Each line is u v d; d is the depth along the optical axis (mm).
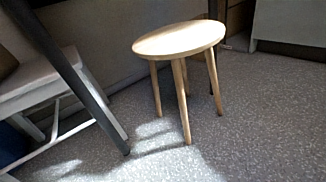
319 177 429
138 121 797
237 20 1317
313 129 543
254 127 606
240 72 938
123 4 890
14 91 400
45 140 853
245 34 1333
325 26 703
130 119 826
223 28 415
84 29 837
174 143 634
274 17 861
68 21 782
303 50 872
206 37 384
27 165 732
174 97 892
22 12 286
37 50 765
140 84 1119
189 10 1165
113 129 542
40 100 455
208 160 543
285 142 529
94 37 882
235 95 782
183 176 518
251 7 1345
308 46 843
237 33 1398
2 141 680
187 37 422
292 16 789
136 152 643
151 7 991
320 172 437
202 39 379
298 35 806
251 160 508
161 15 1054
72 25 799
